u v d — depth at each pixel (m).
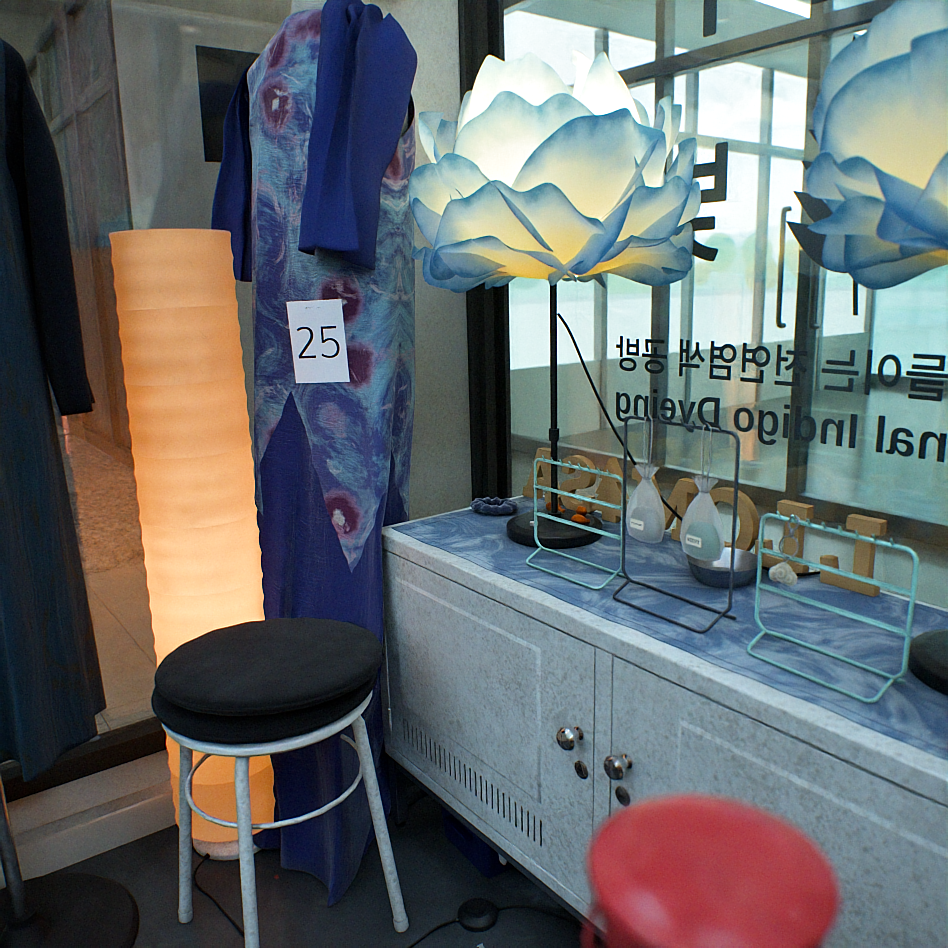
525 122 1.152
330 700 1.194
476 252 1.247
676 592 1.171
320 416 1.474
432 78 1.750
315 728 1.159
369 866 1.537
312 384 1.471
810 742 0.829
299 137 1.397
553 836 1.213
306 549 1.530
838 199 0.830
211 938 1.367
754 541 1.287
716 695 0.920
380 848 1.340
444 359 1.892
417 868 1.528
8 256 1.117
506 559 1.331
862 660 0.948
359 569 1.495
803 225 1.261
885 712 0.833
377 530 1.453
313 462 1.497
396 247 1.445
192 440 1.357
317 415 1.476
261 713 1.113
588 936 0.272
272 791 1.562
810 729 0.827
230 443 1.400
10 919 1.312
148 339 1.316
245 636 1.325
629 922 0.254
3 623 1.106
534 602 1.159
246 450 1.443
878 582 0.861
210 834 1.514
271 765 1.553
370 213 1.377
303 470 1.517
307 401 1.485
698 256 1.427
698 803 0.308
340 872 1.425
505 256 1.232
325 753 1.437
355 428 1.469
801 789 0.845
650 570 1.263
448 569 1.326
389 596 1.503
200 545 1.395
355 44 1.343
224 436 1.389
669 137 1.234
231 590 1.434
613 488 1.499
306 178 1.405
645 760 1.030
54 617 1.209
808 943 0.243
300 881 1.500
